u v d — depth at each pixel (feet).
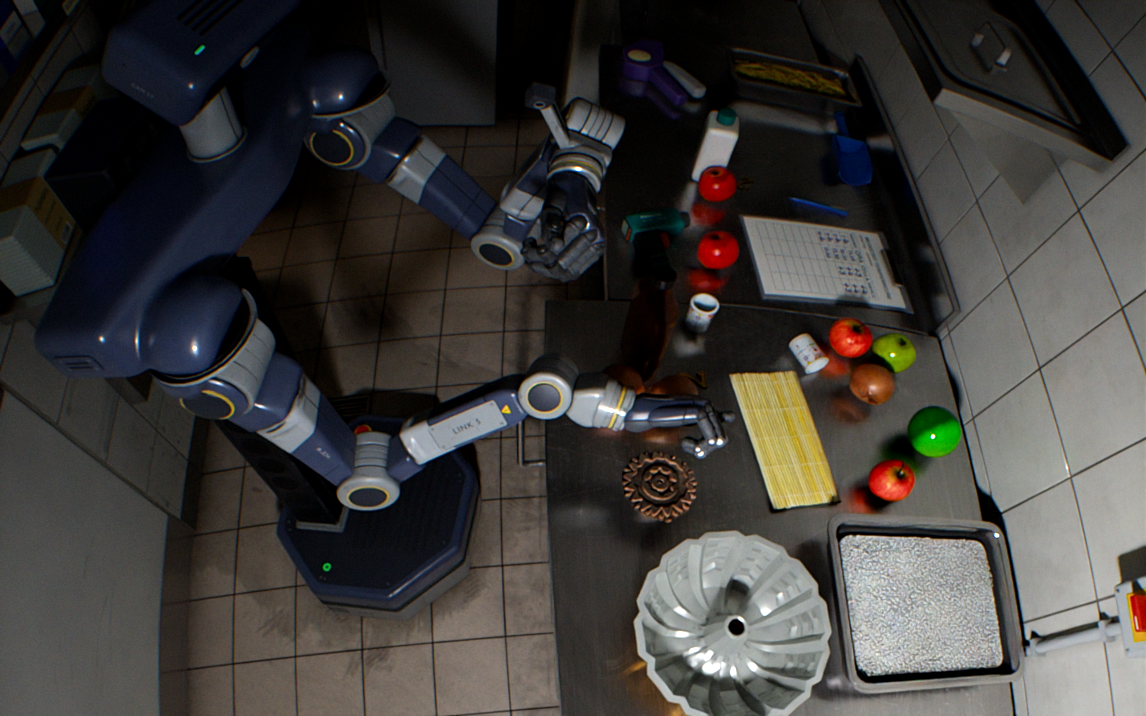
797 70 3.541
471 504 4.954
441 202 2.260
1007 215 2.841
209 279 1.373
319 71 1.468
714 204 3.360
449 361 5.671
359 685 5.284
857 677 2.995
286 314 5.215
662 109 3.347
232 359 1.528
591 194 1.786
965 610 3.282
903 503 3.395
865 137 3.756
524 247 1.757
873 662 3.107
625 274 3.165
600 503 2.968
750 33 3.755
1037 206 2.611
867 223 3.657
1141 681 2.672
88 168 1.075
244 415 1.852
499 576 5.682
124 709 3.752
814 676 2.863
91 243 1.162
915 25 1.829
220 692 4.908
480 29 4.427
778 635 3.096
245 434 2.973
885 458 3.393
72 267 1.145
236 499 5.032
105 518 3.426
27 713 2.613
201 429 4.791
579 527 2.934
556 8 6.335
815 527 3.241
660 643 2.935
